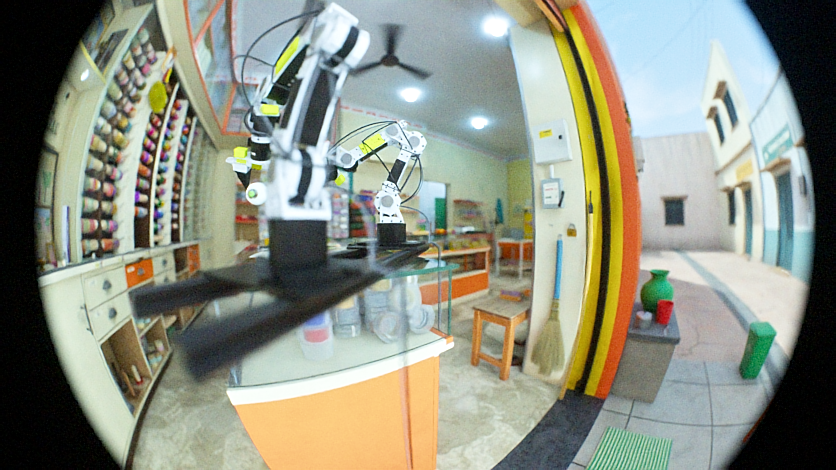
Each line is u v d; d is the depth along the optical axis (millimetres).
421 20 1873
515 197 6812
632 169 861
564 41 1047
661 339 691
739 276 1440
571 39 1001
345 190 324
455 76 2967
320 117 315
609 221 940
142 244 819
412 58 2557
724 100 2243
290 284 216
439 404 1089
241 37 1548
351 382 407
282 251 263
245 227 2885
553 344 1145
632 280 859
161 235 1090
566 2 898
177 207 1408
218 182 2606
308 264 287
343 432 387
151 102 598
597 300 968
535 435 744
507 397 1094
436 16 1811
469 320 2388
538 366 1245
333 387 382
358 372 419
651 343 742
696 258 3651
